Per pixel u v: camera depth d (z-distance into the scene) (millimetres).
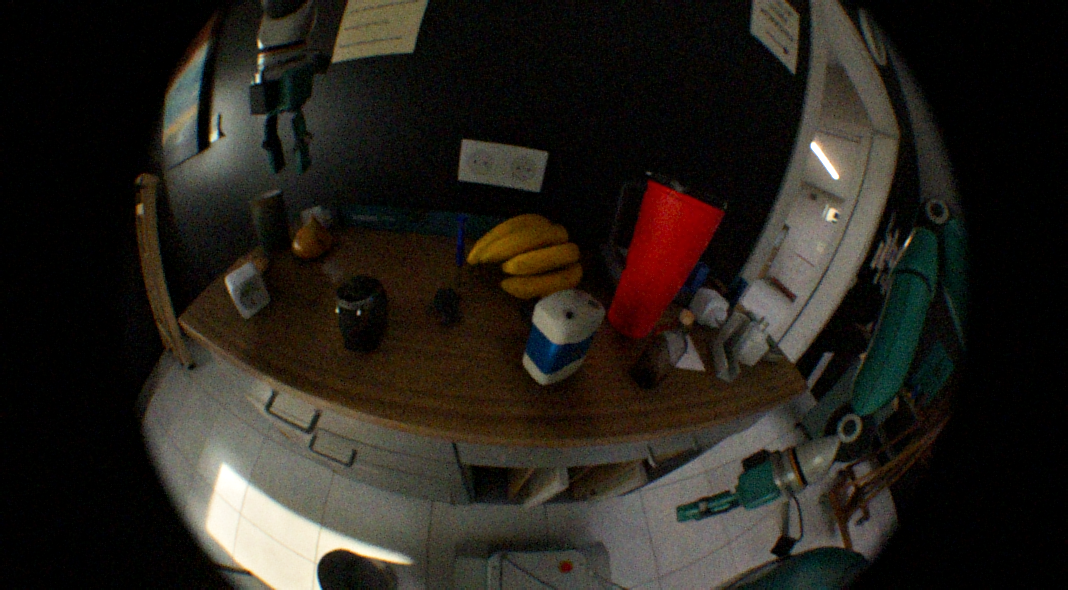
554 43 310
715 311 366
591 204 505
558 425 203
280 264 272
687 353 317
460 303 314
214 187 280
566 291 218
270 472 414
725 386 274
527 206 499
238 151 267
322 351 192
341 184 416
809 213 3409
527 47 313
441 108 367
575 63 336
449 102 362
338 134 351
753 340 305
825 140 1401
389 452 280
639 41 302
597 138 425
